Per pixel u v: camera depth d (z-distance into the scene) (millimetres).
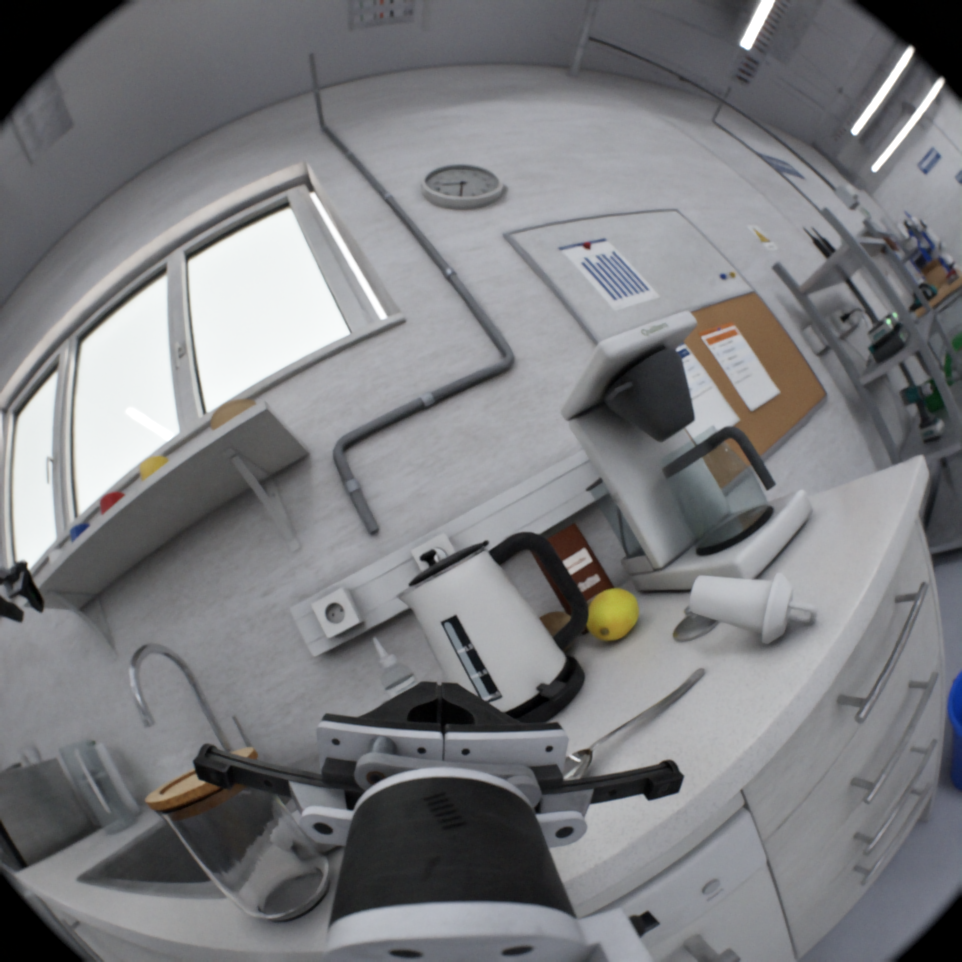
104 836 266
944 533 767
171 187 1061
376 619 687
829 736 208
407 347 900
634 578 644
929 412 910
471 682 403
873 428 1085
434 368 892
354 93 1380
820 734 208
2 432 761
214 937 90
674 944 133
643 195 1221
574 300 977
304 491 790
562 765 112
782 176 1779
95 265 906
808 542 360
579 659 520
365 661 720
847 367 981
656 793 101
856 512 316
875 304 1440
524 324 952
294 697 680
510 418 880
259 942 99
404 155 1144
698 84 1272
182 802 141
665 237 1127
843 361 987
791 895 153
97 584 611
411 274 962
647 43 1563
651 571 583
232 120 1272
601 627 484
